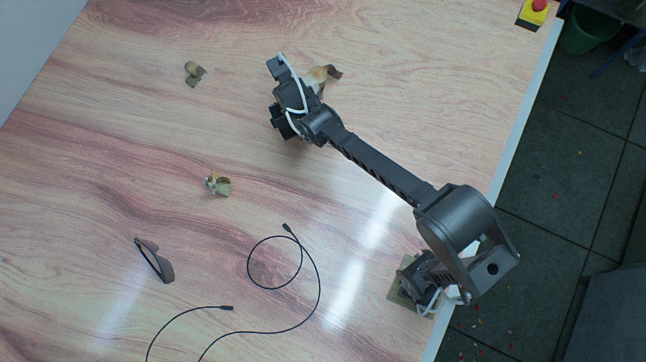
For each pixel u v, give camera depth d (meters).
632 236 1.791
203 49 1.289
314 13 1.318
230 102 1.249
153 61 1.279
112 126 1.231
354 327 1.106
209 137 1.224
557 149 2.003
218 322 1.107
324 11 1.320
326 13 1.319
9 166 1.203
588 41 1.963
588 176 1.973
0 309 1.112
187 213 1.173
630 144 2.010
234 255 1.147
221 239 1.157
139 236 1.158
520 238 1.906
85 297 1.120
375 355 1.090
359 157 0.752
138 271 1.137
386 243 1.156
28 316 1.109
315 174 1.200
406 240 1.158
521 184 1.963
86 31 1.303
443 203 0.593
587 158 1.993
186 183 1.193
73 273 1.135
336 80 1.266
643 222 1.761
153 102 1.249
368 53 1.287
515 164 1.985
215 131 1.228
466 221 0.572
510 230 1.914
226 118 1.238
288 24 1.309
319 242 1.156
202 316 1.111
